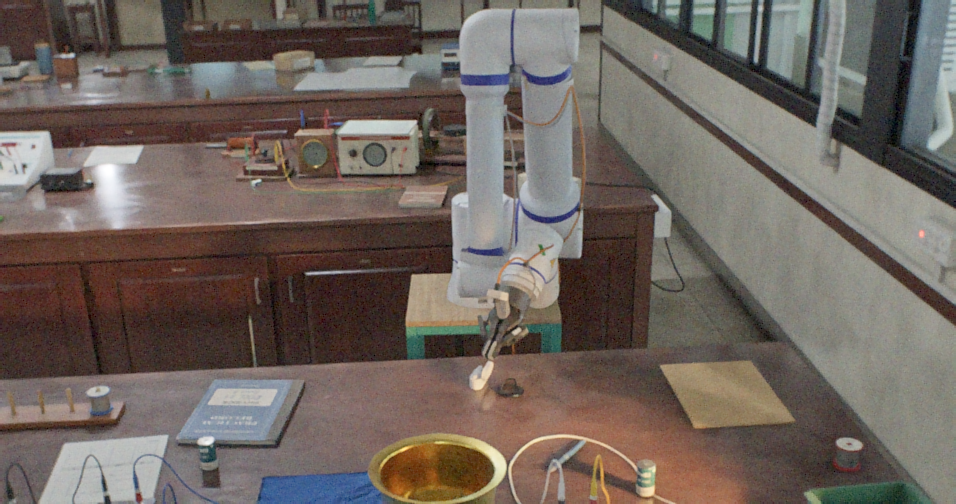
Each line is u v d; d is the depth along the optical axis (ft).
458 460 6.213
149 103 18.183
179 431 7.153
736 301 16.719
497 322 7.774
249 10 44.132
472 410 7.307
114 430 7.194
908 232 10.986
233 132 18.497
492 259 8.269
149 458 6.808
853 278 12.396
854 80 14.358
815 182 13.395
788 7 25.981
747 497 6.194
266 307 11.968
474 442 6.151
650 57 21.774
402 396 7.537
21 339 11.964
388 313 12.077
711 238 18.069
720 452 6.681
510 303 7.747
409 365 8.013
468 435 6.982
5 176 13.082
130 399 7.622
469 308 9.413
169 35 35.123
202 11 44.019
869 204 11.873
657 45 21.142
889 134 11.306
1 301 11.762
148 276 11.739
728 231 17.099
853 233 12.243
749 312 16.145
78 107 18.146
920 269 10.675
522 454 6.732
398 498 5.606
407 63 21.131
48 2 41.612
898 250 11.219
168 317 11.950
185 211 11.985
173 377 7.942
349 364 8.062
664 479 6.404
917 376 10.945
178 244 11.650
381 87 18.748
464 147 13.473
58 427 7.258
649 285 12.152
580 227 9.061
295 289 11.897
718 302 16.703
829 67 12.173
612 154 13.819
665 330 15.748
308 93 18.452
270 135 18.540
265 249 11.729
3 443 7.071
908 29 10.853
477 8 44.732
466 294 8.401
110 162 14.197
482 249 8.243
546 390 7.556
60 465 6.760
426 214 11.617
